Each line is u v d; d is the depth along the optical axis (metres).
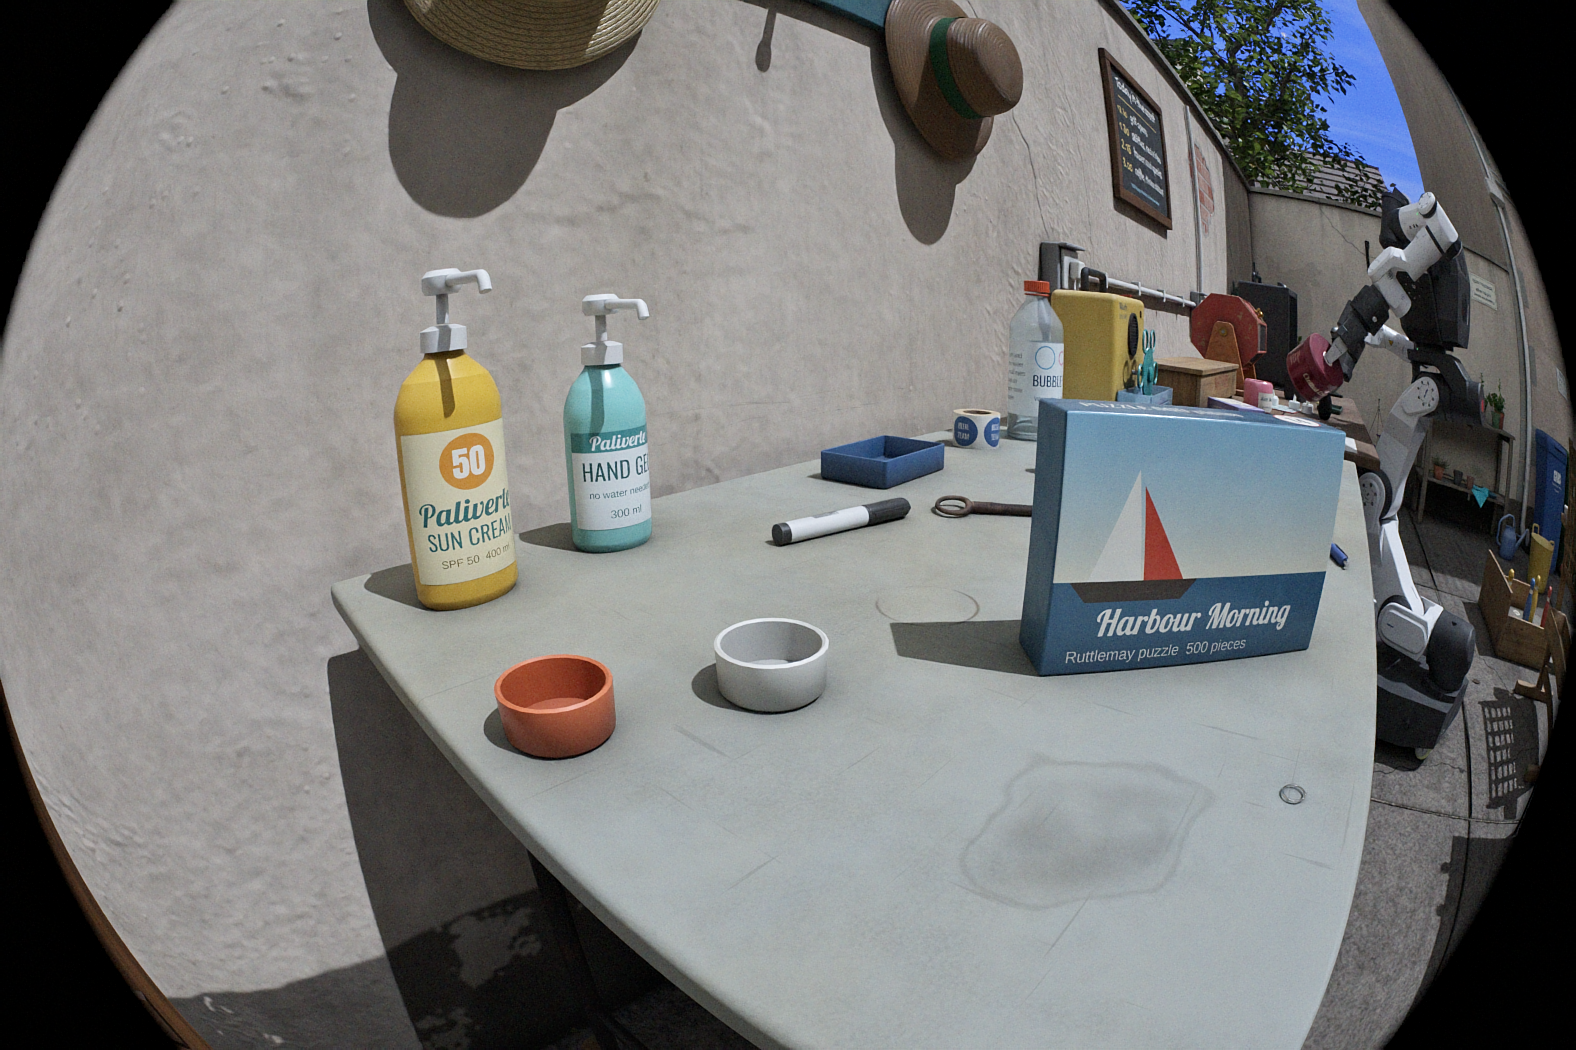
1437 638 1.123
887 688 0.364
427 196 0.524
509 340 0.621
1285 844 0.207
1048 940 0.193
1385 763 1.157
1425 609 1.273
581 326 0.673
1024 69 1.206
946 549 0.567
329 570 0.531
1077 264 1.322
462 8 0.450
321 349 0.490
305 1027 0.493
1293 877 0.187
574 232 0.642
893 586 0.496
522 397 0.644
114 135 0.231
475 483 0.446
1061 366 0.985
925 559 0.546
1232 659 0.363
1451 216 3.665
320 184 0.446
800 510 0.677
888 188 0.962
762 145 0.782
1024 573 0.513
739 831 0.259
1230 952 0.164
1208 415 0.333
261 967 0.463
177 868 0.398
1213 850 0.217
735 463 0.857
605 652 0.404
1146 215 1.845
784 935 0.206
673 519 0.655
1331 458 0.324
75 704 0.314
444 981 0.655
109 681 0.356
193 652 0.433
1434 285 0.988
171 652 0.414
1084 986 0.170
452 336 0.424
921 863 0.238
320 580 0.526
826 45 0.816
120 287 0.318
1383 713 1.201
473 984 0.688
